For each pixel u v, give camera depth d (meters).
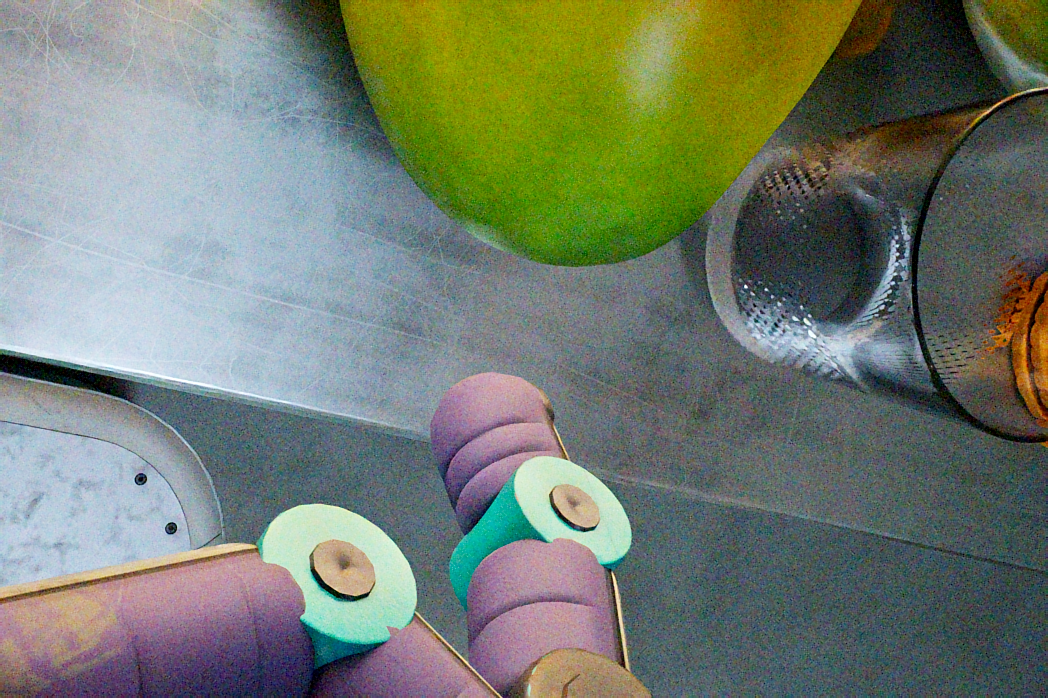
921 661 1.701
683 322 0.437
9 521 0.956
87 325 0.353
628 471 0.433
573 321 0.419
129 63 0.353
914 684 1.699
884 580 1.665
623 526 0.164
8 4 0.339
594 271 0.421
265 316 0.374
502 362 0.409
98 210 0.352
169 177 0.360
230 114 0.366
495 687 0.145
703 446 0.445
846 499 0.474
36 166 0.345
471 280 0.402
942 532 0.495
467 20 0.298
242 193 0.369
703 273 0.439
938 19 0.474
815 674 1.628
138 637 0.109
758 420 0.454
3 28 0.339
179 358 0.365
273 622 0.116
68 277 0.350
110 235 0.354
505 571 0.154
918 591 1.691
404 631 0.122
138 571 0.114
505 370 0.410
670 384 0.437
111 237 0.354
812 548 1.611
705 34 0.299
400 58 0.312
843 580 1.636
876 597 1.661
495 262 0.405
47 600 0.108
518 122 0.306
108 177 0.353
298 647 0.117
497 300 0.406
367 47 0.320
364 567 0.125
